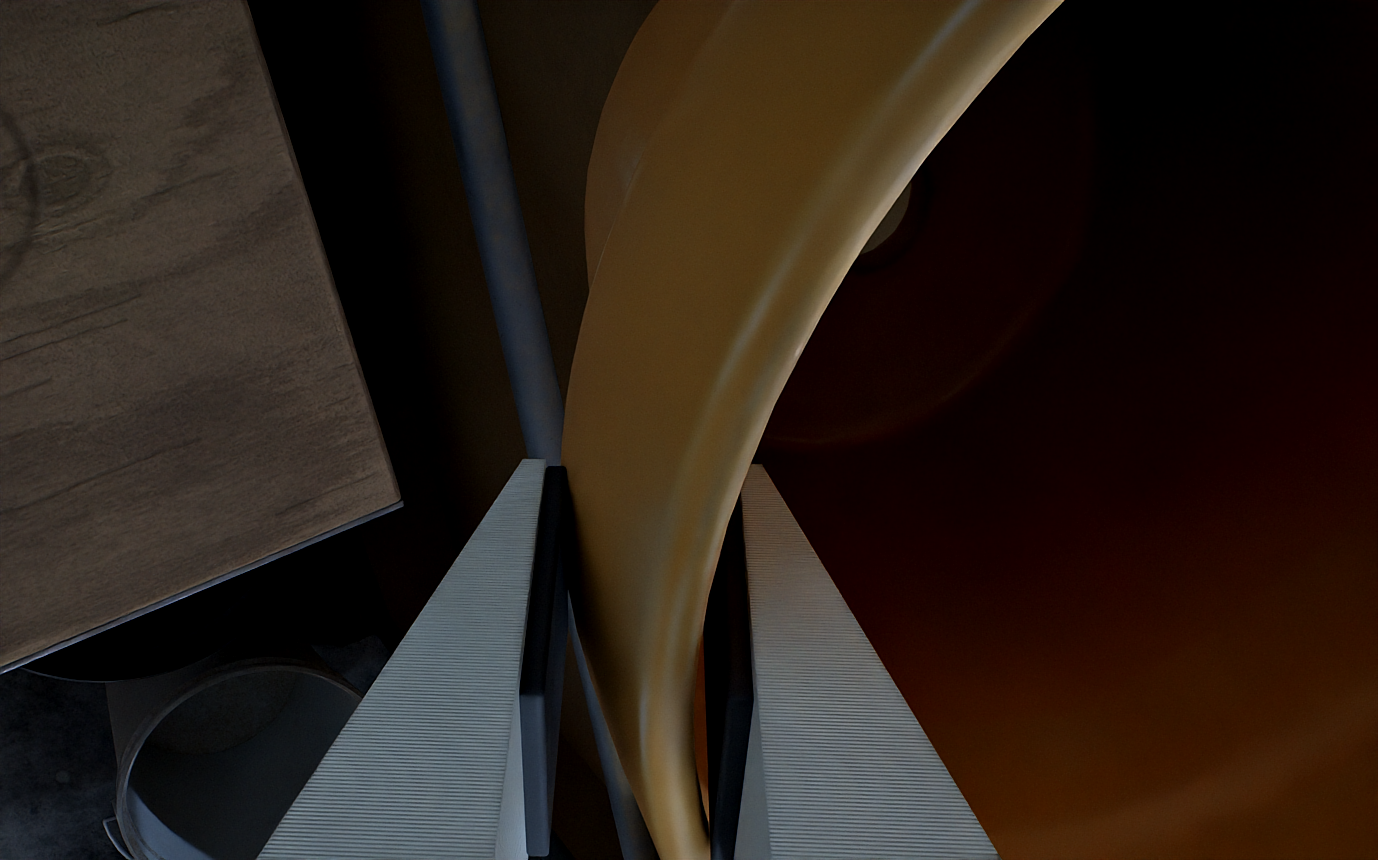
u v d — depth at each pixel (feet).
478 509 4.468
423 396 4.491
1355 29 0.520
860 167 0.262
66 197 1.310
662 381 0.317
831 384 0.731
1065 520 0.683
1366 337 0.580
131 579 1.542
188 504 1.527
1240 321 0.634
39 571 1.489
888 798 0.289
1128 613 0.640
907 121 0.257
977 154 0.668
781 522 0.373
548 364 2.119
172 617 3.984
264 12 3.850
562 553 0.394
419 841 0.281
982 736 0.610
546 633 0.344
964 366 0.745
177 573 1.564
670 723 0.337
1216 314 0.645
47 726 4.850
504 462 3.940
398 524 4.903
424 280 3.887
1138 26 0.615
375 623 4.872
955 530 0.705
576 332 2.970
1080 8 0.631
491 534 0.370
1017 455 0.717
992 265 0.710
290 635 4.606
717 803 0.353
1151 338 0.677
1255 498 0.622
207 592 4.019
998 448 0.725
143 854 4.323
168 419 1.467
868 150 0.261
